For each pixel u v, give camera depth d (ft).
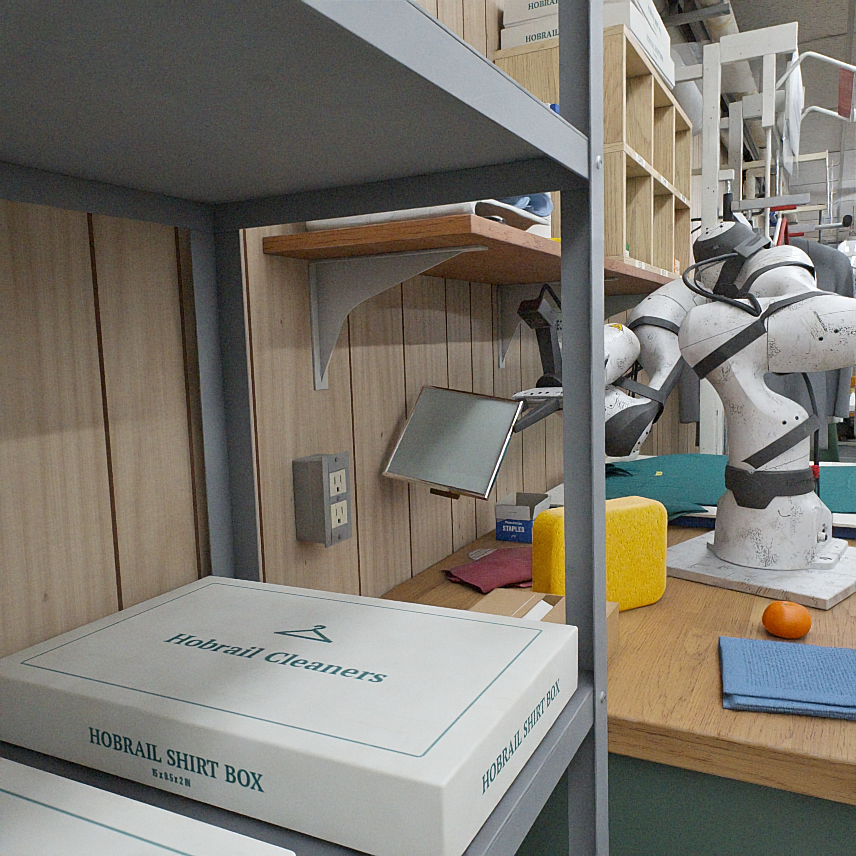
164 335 2.502
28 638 2.101
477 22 4.616
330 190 2.375
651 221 5.175
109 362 2.314
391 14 1.059
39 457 2.117
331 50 1.270
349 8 0.968
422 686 1.698
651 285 5.523
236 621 2.140
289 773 1.469
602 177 2.010
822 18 10.239
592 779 2.220
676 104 5.845
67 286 2.182
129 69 1.329
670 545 4.364
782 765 2.225
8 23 1.134
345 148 1.902
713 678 2.670
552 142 1.674
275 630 2.062
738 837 2.402
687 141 6.490
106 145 1.811
